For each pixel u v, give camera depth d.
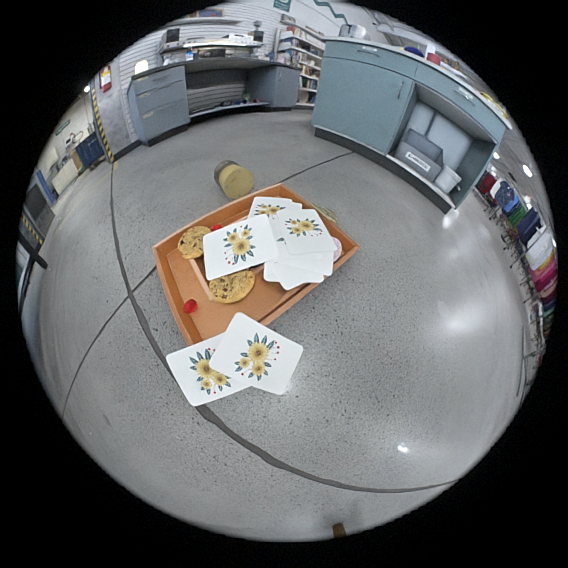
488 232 0.983
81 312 0.213
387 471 0.114
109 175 0.681
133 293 0.292
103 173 0.753
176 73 0.433
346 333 0.308
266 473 0.139
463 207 0.988
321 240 0.332
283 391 0.242
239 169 0.402
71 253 0.294
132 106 0.489
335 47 0.268
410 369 0.266
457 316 0.341
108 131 0.524
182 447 0.140
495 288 0.455
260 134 0.895
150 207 0.448
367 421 0.209
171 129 0.934
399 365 0.273
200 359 0.218
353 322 0.321
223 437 0.178
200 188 0.506
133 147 0.996
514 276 0.746
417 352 0.287
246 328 0.248
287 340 0.276
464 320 0.334
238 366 0.222
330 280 0.367
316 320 0.318
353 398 0.239
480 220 1.075
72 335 0.160
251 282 0.274
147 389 0.193
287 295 0.332
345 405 0.232
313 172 0.619
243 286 0.268
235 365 0.220
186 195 0.483
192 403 0.185
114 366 0.189
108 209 0.445
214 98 1.320
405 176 0.759
